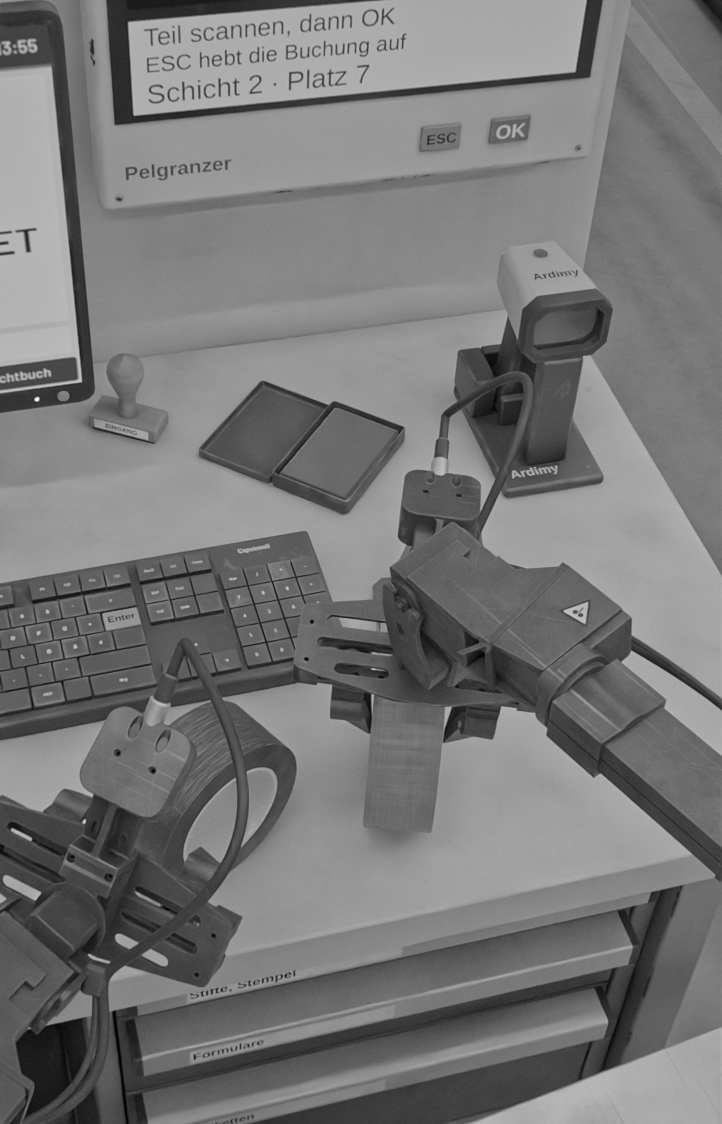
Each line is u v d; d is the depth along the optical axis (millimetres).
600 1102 1089
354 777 1133
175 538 1292
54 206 1107
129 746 804
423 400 1428
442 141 1304
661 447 2743
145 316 1426
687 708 1192
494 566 823
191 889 841
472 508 946
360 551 1291
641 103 3556
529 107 1307
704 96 3590
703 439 2763
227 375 1440
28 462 1347
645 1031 1414
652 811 749
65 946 783
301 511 1321
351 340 1484
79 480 1335
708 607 1265
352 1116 1415
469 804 1121
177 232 1372
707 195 3305
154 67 1191
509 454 885
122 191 1261
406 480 963
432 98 1277
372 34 1220
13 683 1149
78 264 1147
